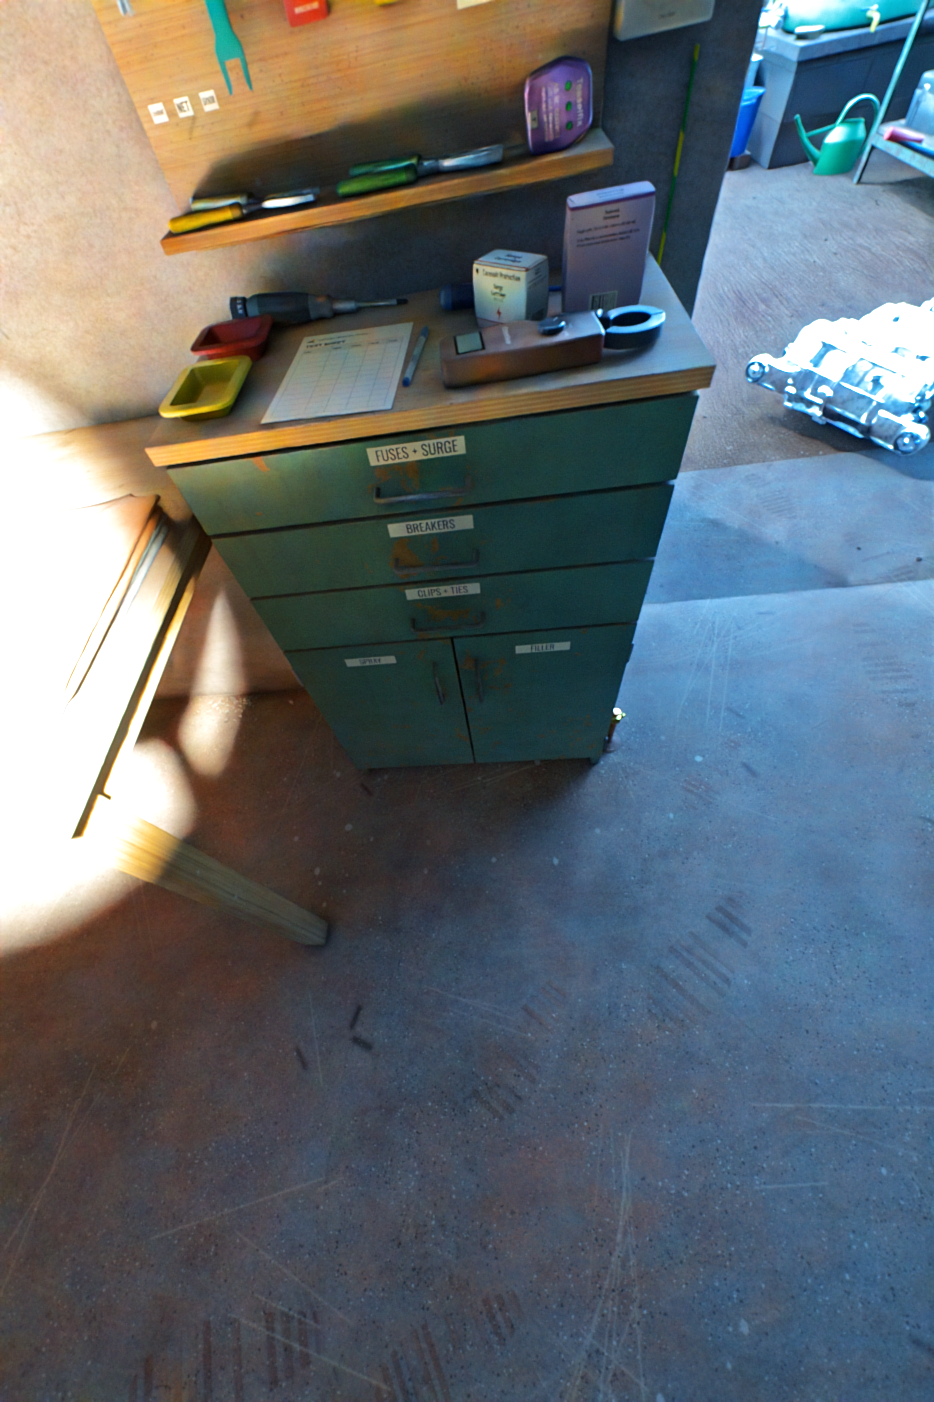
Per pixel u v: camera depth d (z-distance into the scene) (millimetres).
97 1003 1120
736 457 1798
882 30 2823
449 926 1098
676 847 1115
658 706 1309
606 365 512
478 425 540
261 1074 1001
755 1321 741
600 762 1249
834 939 980
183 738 1486
